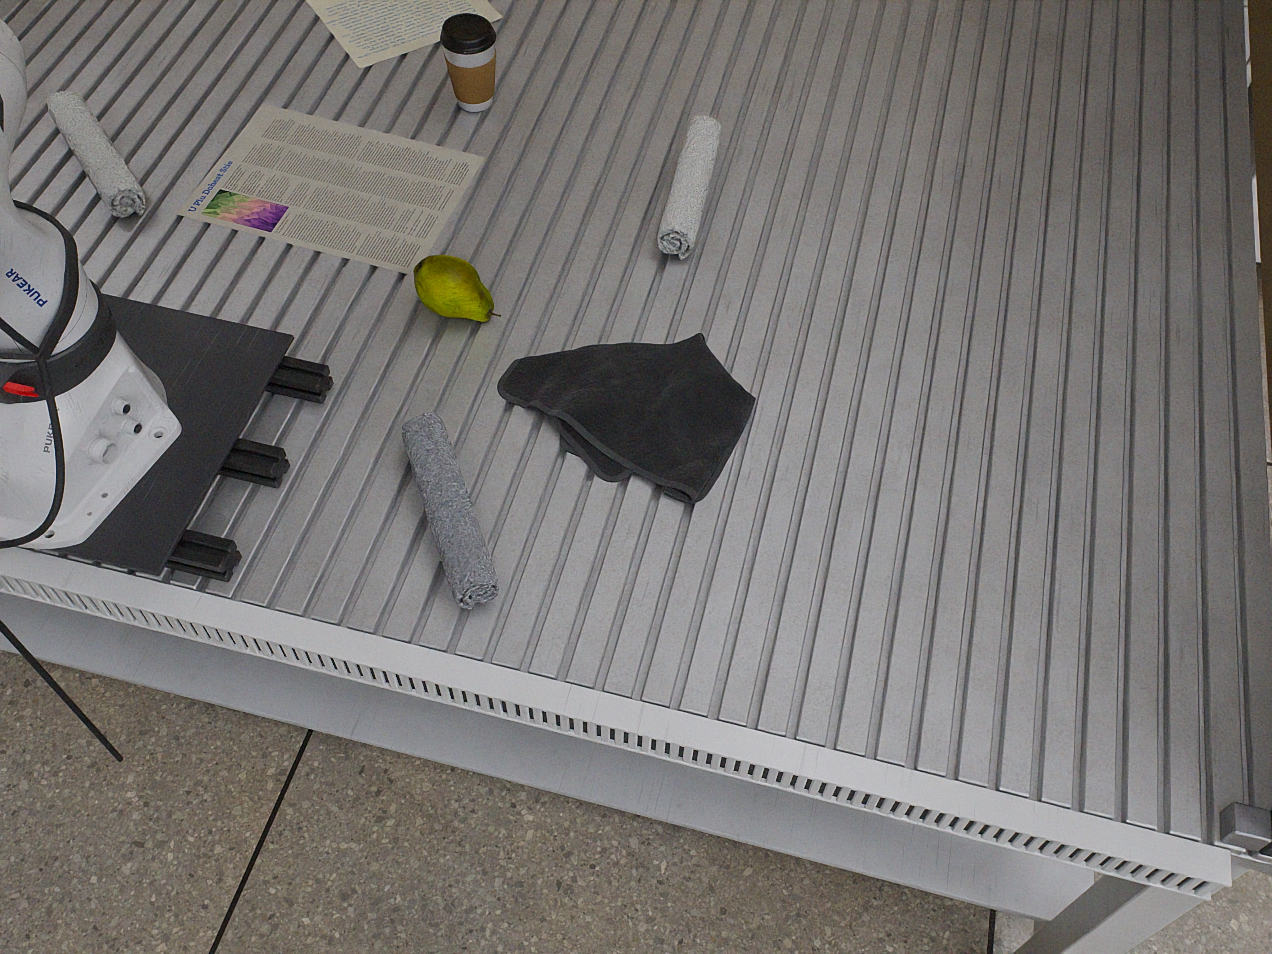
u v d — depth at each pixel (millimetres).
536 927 1603
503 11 1605
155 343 1211
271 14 1589
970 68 1553
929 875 1418
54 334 993
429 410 1215
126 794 1697
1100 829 984
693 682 1048
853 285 1327
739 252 1354
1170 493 1174
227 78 1511
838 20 1608
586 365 1234
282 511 1156
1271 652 1077
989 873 1421
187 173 1410
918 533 1141
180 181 1402
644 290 1317
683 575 1110
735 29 1592
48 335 987
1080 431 1216
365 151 1438
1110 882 1212
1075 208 1423
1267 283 1322
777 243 1363
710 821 1450
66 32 1557
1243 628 1098
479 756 1491
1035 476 1183
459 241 1355
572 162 1435
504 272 1328
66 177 1401
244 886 1628
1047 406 1234
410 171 1420
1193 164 1471
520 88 1513
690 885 1639
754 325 1290
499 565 1112
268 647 1090
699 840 1674
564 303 1303
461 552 1066
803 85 1529
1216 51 1582
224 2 1602
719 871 1650
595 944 1592
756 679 1052
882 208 1400
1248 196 1422
